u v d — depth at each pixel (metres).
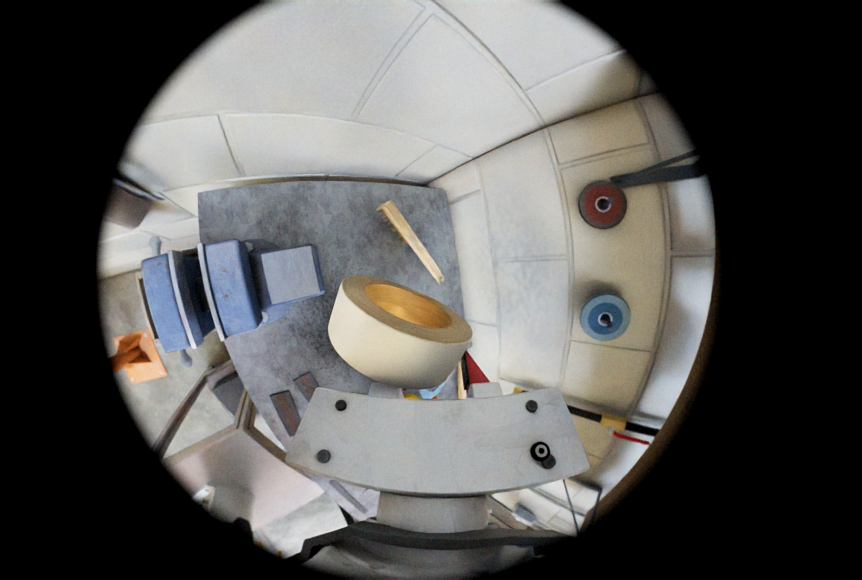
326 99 0.174
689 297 0.120
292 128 0.208
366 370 0.096
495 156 0.387
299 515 0.751
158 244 0.120
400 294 0.182
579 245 0.290
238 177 0.274
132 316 0.375
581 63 0.101
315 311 0.318
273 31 0.061
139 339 0.384
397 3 0.065
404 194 0.440
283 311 0.271
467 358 0.119
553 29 0.069
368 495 0.352
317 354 0.317
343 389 0.344
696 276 0.108
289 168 0.318
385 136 0.297
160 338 0.092
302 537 0.674
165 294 0.099
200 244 0.124
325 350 0.327
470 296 0.563
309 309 0.312
